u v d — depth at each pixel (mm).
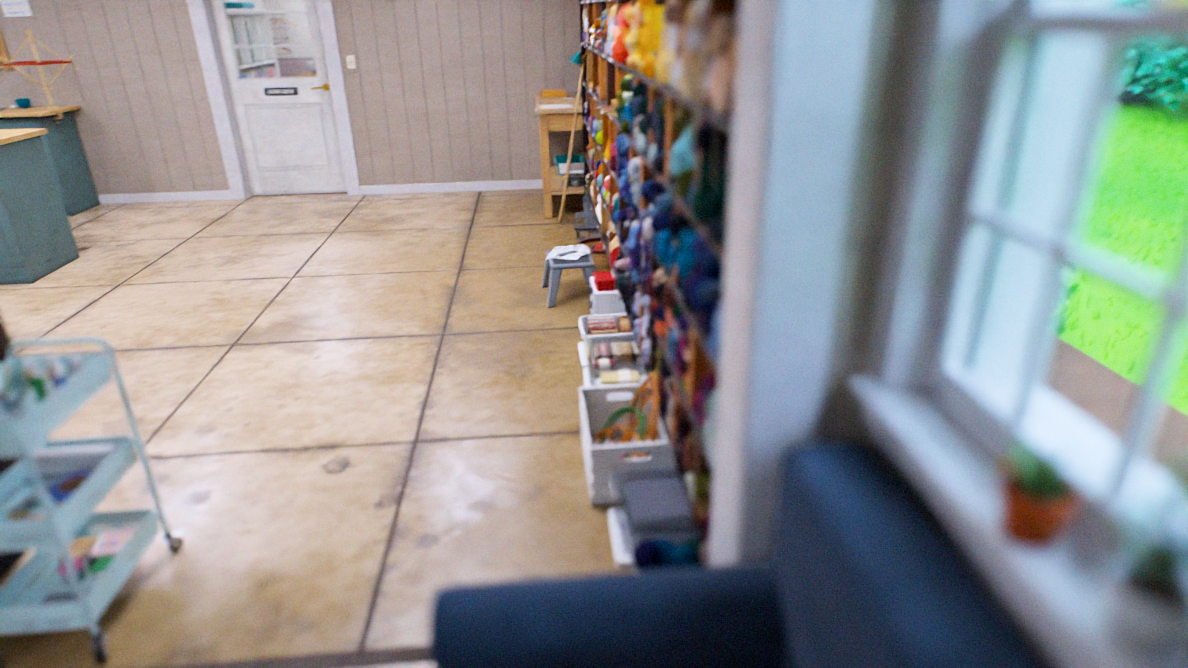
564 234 5858
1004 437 1135
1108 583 809
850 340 1414
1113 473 930
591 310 4206
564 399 3366
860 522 1155
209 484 2812
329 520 2595
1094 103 931
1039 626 977
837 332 1405
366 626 2146
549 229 6001
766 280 1328
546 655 1363
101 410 3363
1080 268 968
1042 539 949
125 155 6970
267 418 3263
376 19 6673
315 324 4247
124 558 2193
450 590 1413
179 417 3289
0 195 4768
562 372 3618
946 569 1057
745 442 1470
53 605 1988
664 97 2330
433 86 6939
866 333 1411
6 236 4874
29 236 5005
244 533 2540
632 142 3029
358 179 7214
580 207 6653
